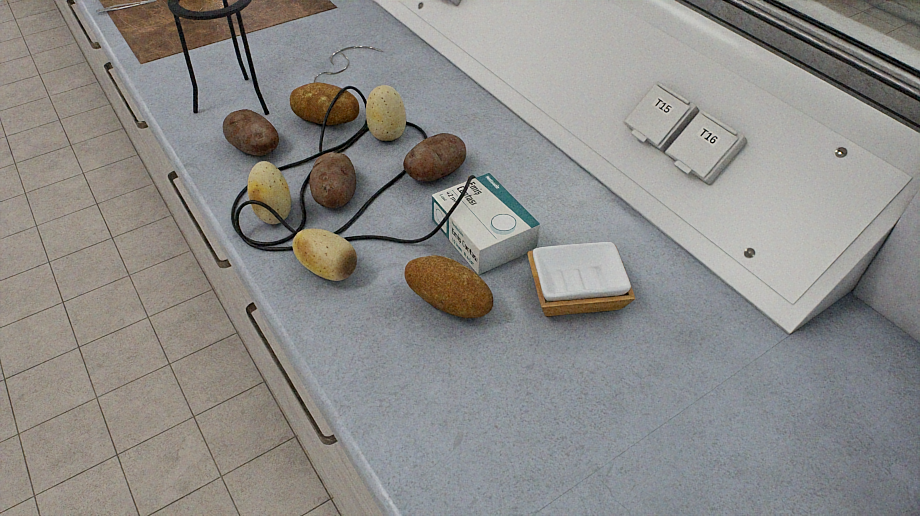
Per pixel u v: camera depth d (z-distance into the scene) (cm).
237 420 177.6
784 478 74.1
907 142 85.9
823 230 87.9
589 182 108.1
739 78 98.9
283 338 86.6
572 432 77.7
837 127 90.0
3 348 192.1
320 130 116.6
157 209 232.9
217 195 104.8
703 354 85.4
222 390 183.8
